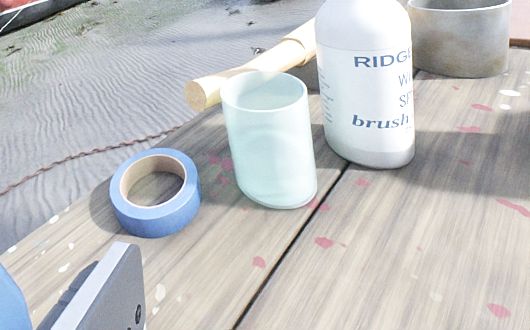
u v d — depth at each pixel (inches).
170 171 14.95
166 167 15.00
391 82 11.38
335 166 13.14
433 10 16.92
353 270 9.51
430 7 19.38
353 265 9.63
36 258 12.19
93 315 2.53
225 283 9.85
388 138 11.98
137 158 15.05
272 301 9.18
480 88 15.99
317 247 10.28
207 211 12.42
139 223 11.76
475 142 12.98
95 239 12.36
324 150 14.10
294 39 18.41
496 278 8.77
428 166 12.31
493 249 9.41
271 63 16.47
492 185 11.19
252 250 10.61
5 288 8.15
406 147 12.14
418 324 8.20
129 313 3.05
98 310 2.60
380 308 8.61
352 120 12.37
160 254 11.18
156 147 17.02
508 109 14.34
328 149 14.11
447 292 8.68
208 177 14.10
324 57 12.64
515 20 20.80
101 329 2.61
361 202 11.43
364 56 11.35
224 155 15.22
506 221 10.05
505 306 8.20
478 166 11.96
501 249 9.38
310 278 9.52
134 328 3.10
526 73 16.43
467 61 16.67
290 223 11.21
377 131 12.00
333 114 13.05
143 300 3.35
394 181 11.97
